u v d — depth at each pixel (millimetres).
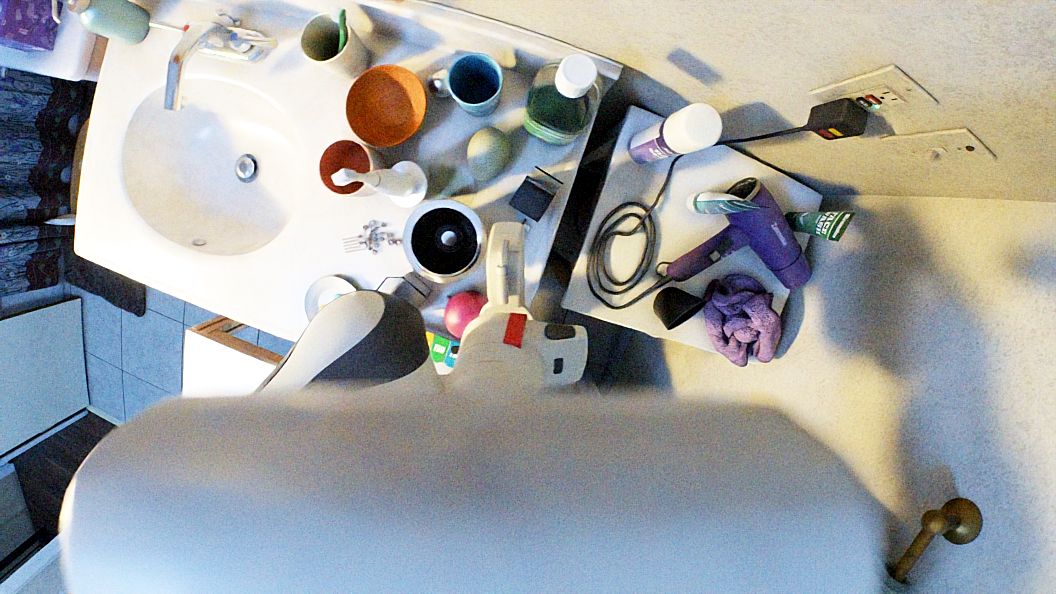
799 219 610
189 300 586
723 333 669
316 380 235
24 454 1456
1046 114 180
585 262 646
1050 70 146
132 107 510
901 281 468
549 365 388
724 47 349
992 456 279
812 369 597
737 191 596
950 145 296
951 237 399
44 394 1136
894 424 417
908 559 284
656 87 518
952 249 395
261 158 684
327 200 576
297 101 540
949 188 387
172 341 1403
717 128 410
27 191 966
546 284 1469
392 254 601
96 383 1410
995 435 284
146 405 1452
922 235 446
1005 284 314
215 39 460
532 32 461
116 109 504
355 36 461
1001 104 207
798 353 641
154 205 592
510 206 599
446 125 568
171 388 1445
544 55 481
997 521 248
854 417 485
